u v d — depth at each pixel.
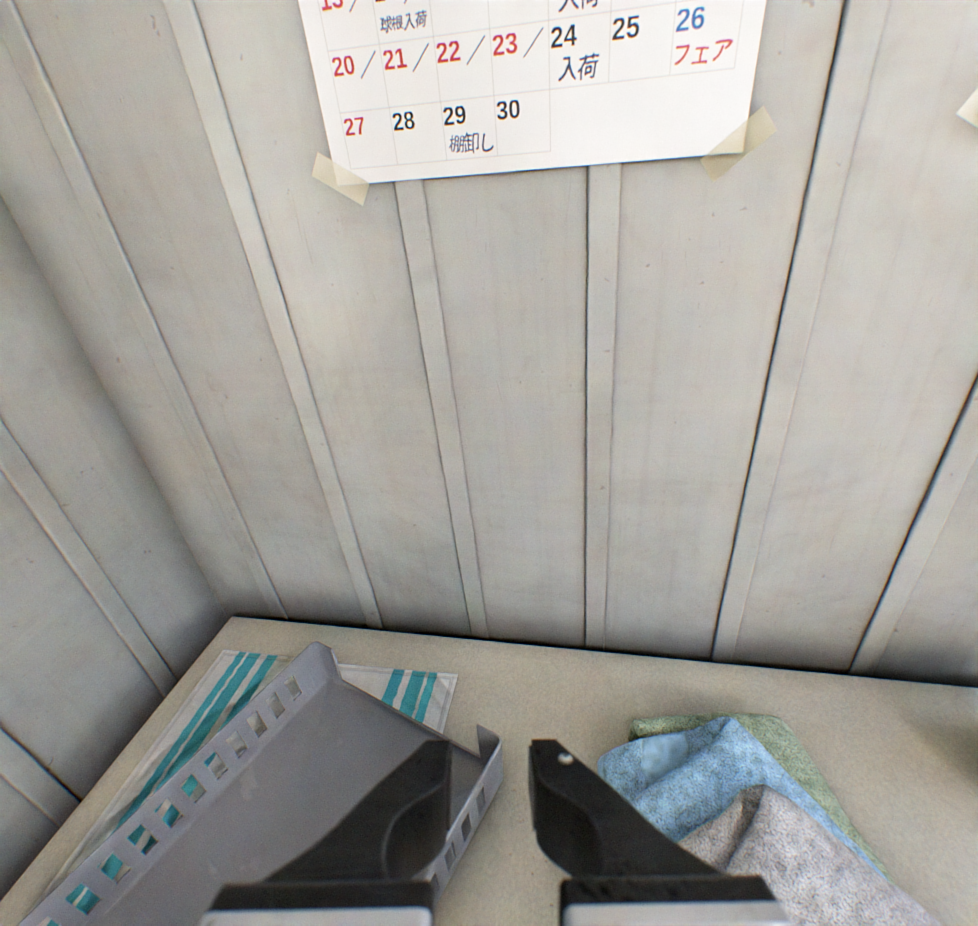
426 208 0.400
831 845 0.346
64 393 0.522
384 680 0.602
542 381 0.462
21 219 0.472
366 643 0.654
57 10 0.376
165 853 0.460
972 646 0.531
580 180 0.372
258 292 0.463
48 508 0.506
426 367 0.472
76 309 0.514
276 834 0.466
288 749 0.535
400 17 0.337
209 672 0.635
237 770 0.517
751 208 0.361
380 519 0.592
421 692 0.584
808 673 0.563
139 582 0.612
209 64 0.373
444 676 0.600
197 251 0.457
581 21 0.321
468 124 0.362
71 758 0.538
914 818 0.437
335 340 0.479
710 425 0.454
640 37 0.320
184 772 0.467
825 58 0.313
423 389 0.489
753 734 0.472
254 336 0.493
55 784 0.519
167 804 0.502
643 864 0.117
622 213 0.378
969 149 0.323
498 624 0.652
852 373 0.408
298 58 0.364
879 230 0.354
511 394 0.475
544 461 0.507
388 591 0.658
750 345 0.411
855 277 0.372
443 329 0.451
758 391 0.430
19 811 0.490
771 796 0.357
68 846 0.478
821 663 0.583
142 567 0.616
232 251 0.451
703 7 0.307
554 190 0.378
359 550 0.623
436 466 0.536
